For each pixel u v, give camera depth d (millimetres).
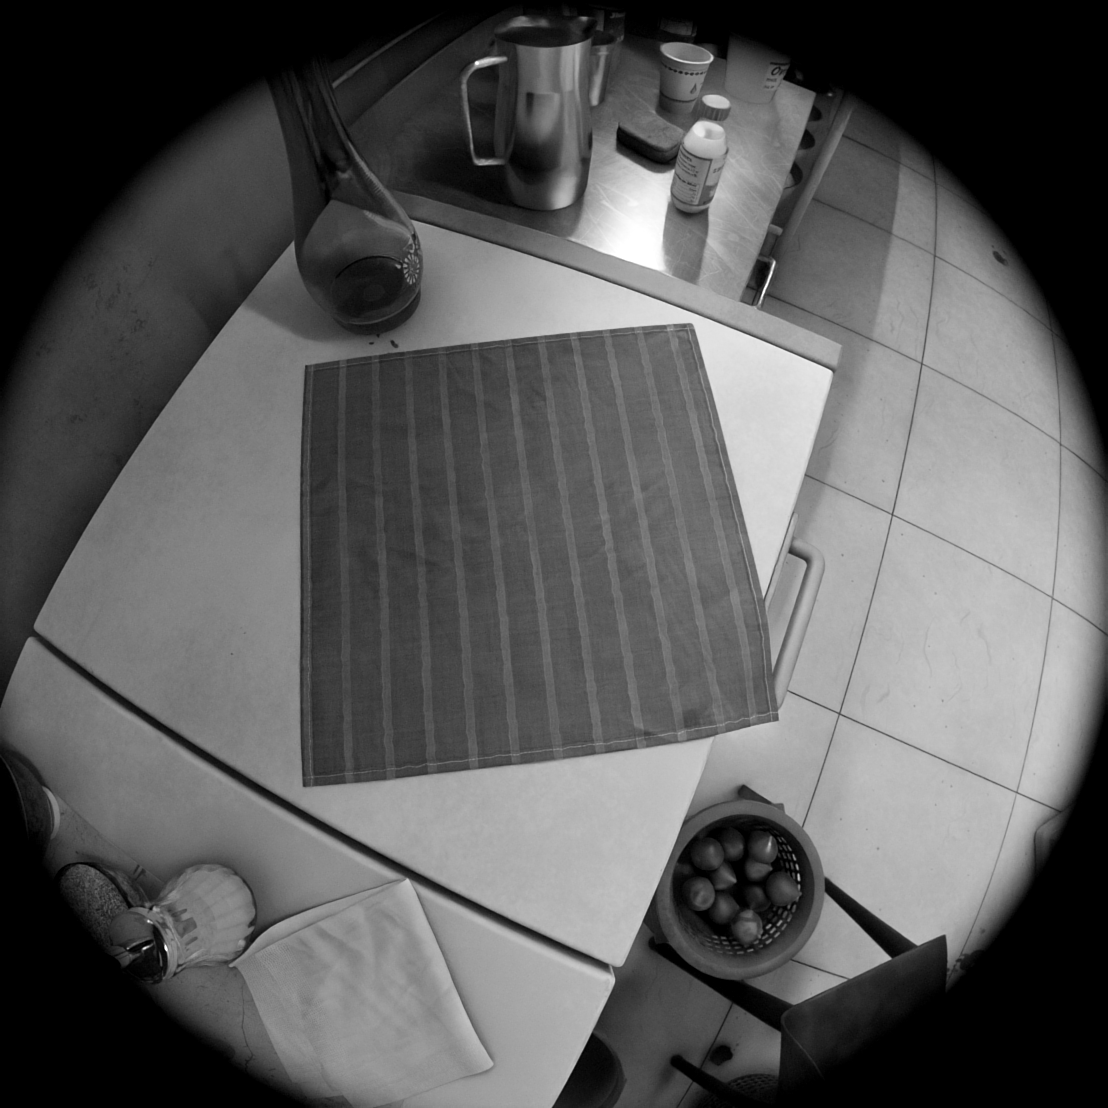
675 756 382
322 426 454
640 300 493
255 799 372
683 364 472
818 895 828
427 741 383
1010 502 1379
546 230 600
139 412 519
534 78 454
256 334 484
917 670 1250
